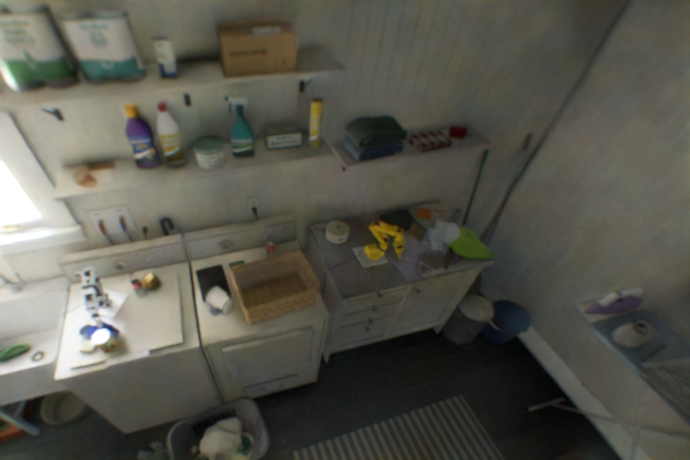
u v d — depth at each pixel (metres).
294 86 1.573
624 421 2.130
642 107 1.739
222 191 1.896
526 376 2.537
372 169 2.060
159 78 1.273
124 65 1.214
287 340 1.838
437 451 2.198
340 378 2.534
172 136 1.459
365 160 1.755
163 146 1.489
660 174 1.724
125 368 1.662
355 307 2.103
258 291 1.899
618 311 1.843
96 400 1.822
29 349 2.062
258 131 1.690
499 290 2.857
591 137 1.978
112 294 1.856
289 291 1.897
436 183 2.294
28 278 1.986
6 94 1.180
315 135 1.601
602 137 1.927
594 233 2.063
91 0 1.182
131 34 1.181
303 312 1.811
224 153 1.629
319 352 2.136
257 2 1.305
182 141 1.626
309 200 2.112
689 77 1.555
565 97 2.044
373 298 2.080
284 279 1.952
